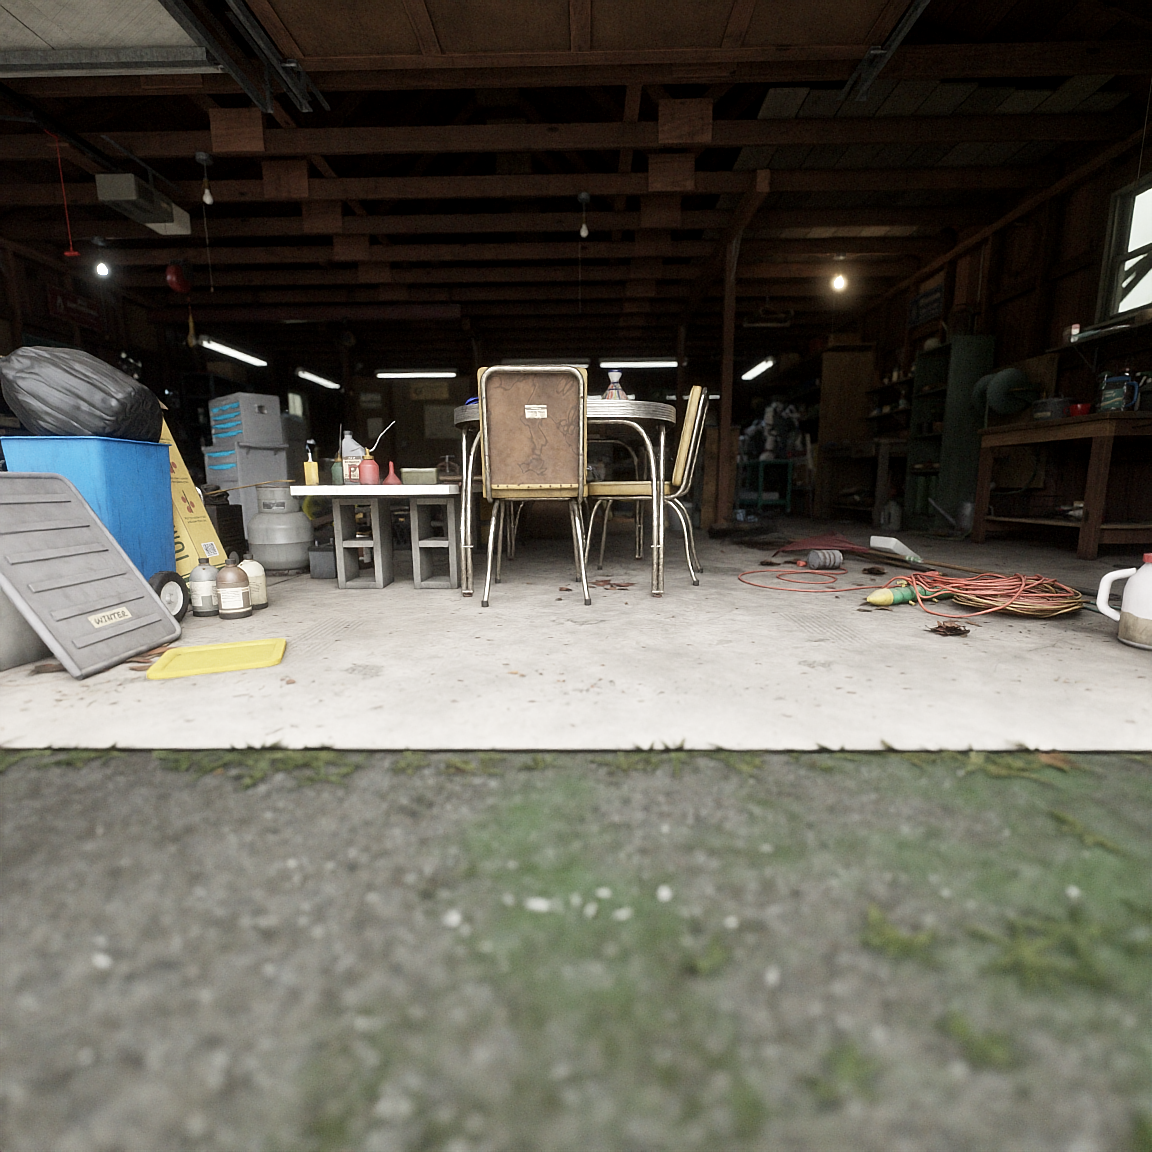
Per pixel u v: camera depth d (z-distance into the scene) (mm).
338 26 2531
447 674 1376
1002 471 4709
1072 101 3508
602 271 6091
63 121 4292
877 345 6761
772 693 1236
